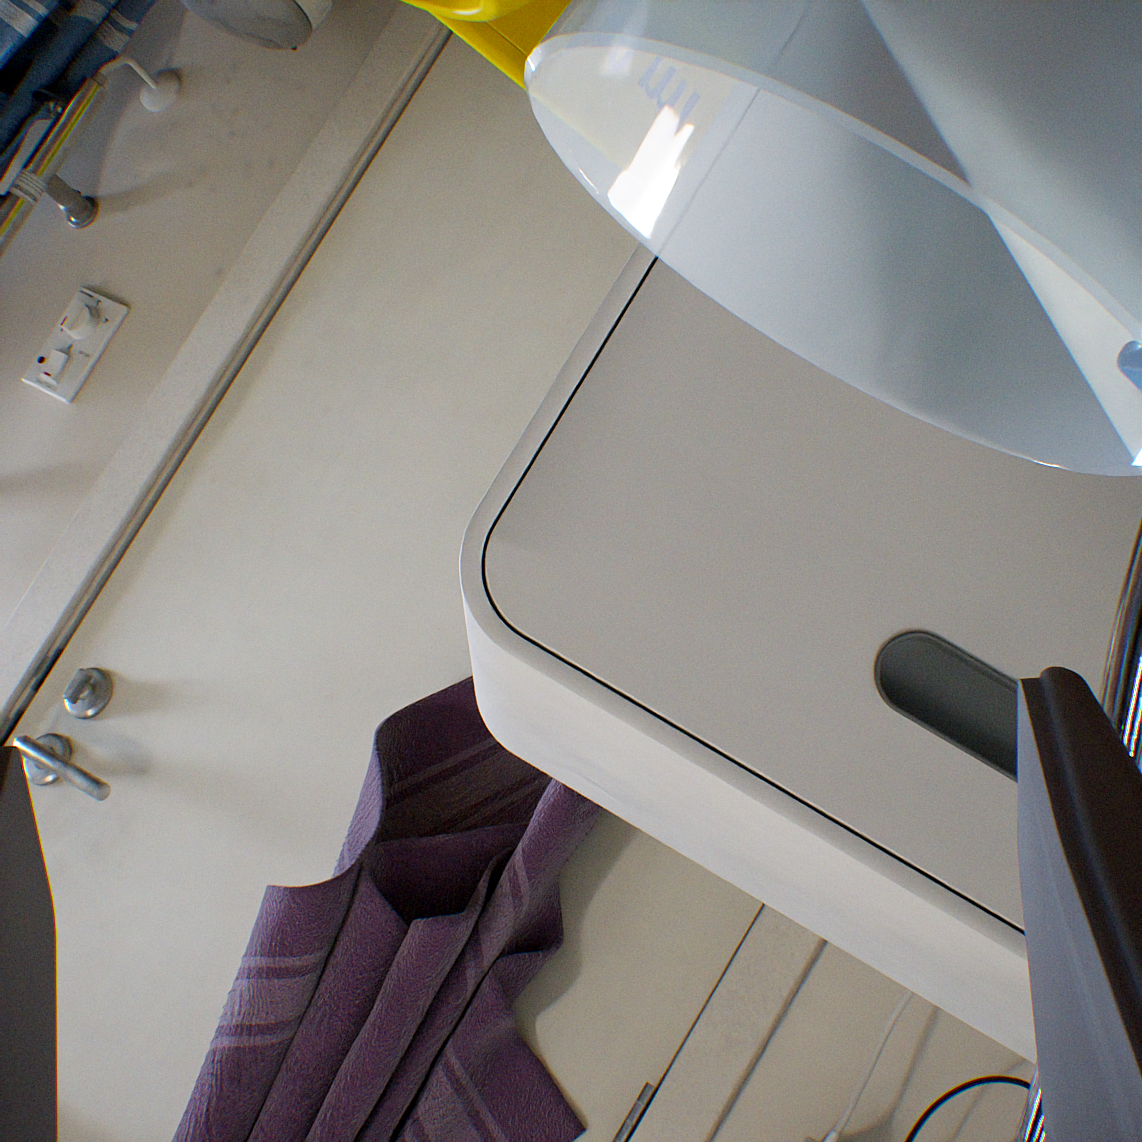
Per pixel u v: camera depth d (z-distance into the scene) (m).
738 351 1.238
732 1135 2.346
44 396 3.005
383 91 2.962
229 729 2.733
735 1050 2.363
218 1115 2.398
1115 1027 0.120
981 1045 2.289
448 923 2.369
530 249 2.817
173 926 2.668
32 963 0.143
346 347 2.865
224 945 2.636
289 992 2.394
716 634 1.217
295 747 2.693
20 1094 0.138
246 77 3.071
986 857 1.203
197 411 2.901
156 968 2.657
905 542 1.225
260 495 2.834
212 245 2.992
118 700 2.804
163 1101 2.594
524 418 2.736
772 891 1.491
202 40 3.122
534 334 2.772
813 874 1.327
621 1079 2.413
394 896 2.463
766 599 1.220
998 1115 2.259
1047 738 0.136
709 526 1.225
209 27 3.125
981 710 1.227
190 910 2.667
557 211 2.822
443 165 2.909
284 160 2.998
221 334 2.920
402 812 2.588
